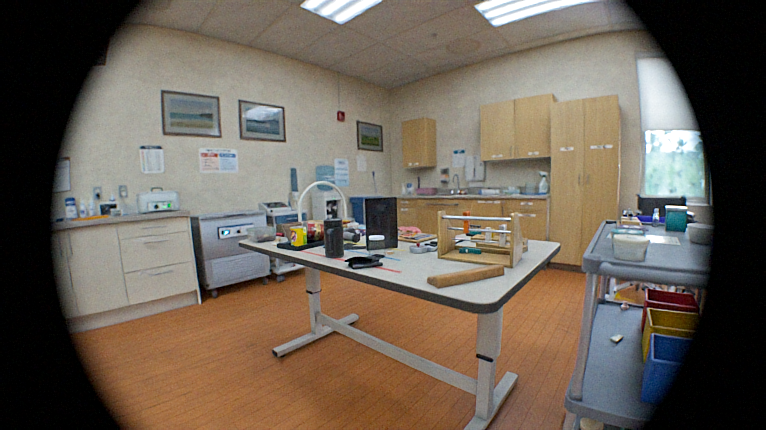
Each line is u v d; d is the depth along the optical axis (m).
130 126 2.495
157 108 2.660
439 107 4.583
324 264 1.091
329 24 2.964
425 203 4.279
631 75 2.832
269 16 2.711
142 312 2.286
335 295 2.798
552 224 3.261
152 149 2.667
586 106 2.857
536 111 3.344
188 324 2.186
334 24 2.971
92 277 1.945
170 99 2.733
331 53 3.682
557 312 2.209
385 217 1.297
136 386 1.376
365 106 4.816
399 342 1.905
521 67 3.665
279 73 3.633
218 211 3.219
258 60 3.405
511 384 1.340
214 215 2.699
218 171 3.185
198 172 3.026
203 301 2.685
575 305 2.308
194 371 1.573
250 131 3.415
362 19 2.901
